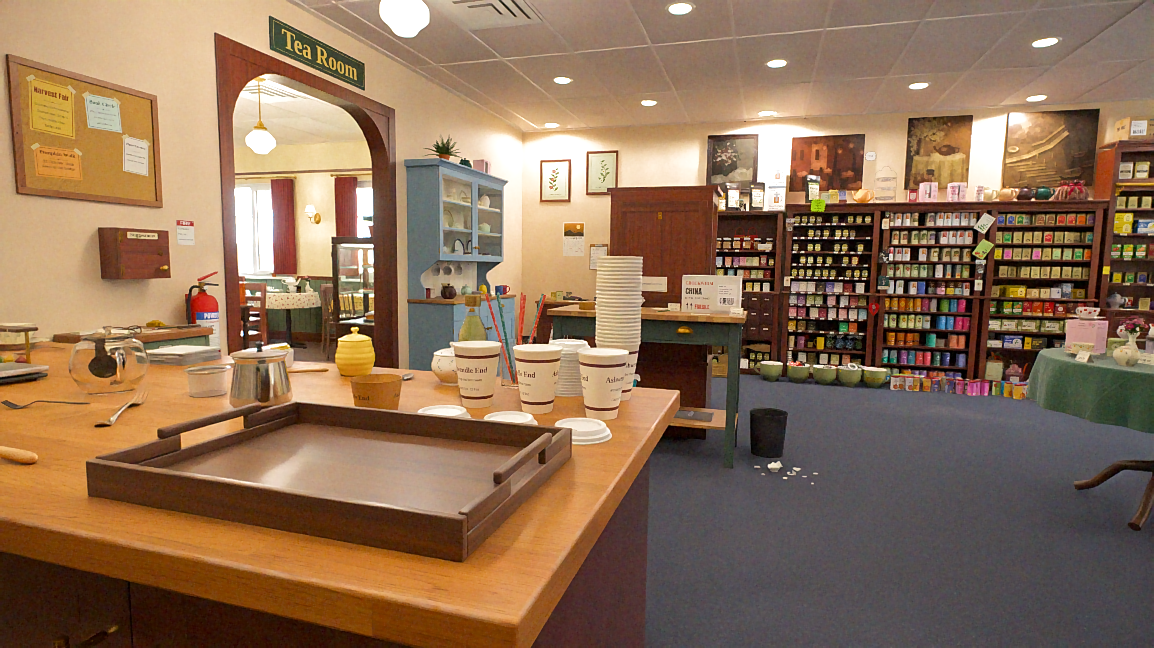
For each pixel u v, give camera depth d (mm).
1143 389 2541
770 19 3959
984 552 2507
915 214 6003
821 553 2474
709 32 4195
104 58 2772
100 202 2783
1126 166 5468
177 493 611
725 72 5050
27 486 675
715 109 6239
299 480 686
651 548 2493
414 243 5143
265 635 533
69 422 938
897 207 6001
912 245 6024
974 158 6055
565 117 6687
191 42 3181
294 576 494
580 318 3700
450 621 450
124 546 548
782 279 6701
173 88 3097
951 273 5971
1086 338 3125
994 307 5869
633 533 942
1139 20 3881
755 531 2670
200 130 3254
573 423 930
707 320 3433
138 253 2829
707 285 3636
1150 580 2300
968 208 5822
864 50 4492
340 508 552
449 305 5097
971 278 5898
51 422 937
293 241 8551
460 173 5358
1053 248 5691
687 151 6881
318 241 8491
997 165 6002
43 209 2566
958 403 5327
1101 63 4684
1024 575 2322
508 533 578
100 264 2793
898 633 1938
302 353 7563
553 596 511
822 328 6598
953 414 4914
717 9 3819
